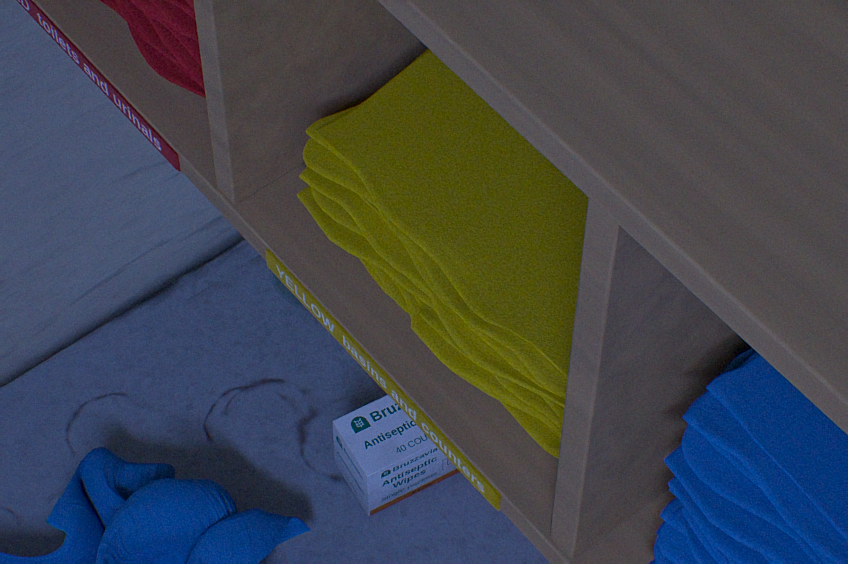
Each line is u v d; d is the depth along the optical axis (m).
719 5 0.709
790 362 0.628
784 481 0.755
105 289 1.489
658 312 0.749
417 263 0.901
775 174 0.665
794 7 0.708
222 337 1.471
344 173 0.930
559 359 0.866
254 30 0.897
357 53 0.961
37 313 1.453
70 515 1.319
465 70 0.701
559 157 0.679
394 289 0.944
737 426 0.769
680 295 0.752
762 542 0.759
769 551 0.758
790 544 0.759
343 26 0.939
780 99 0.684
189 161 0.994
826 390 0.620
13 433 1.423
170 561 1.344
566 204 0.914
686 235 0.651
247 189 0.976
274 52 0.917
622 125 0.677
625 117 0.679
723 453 0.774
